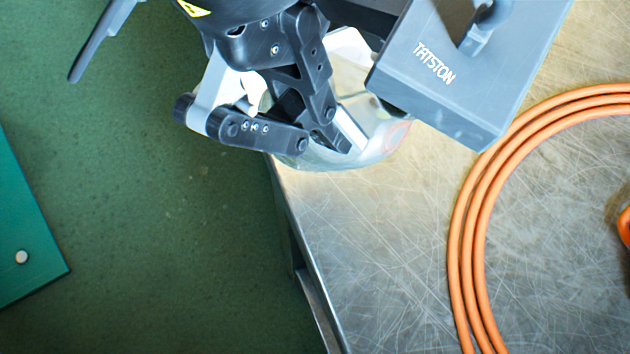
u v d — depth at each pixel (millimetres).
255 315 1584
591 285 722
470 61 345
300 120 447
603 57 778
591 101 760
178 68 1718
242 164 1663
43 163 1663
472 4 351
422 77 343
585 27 787
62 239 1622
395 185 745
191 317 1583
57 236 1624
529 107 765
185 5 381
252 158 1667
